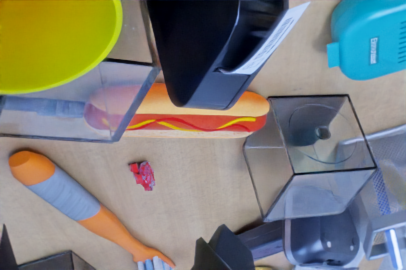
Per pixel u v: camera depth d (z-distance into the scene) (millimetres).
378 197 642
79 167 581
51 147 546
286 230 675
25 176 534
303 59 515
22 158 525
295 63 518
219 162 626
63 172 563
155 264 754
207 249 136
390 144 661
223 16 266
